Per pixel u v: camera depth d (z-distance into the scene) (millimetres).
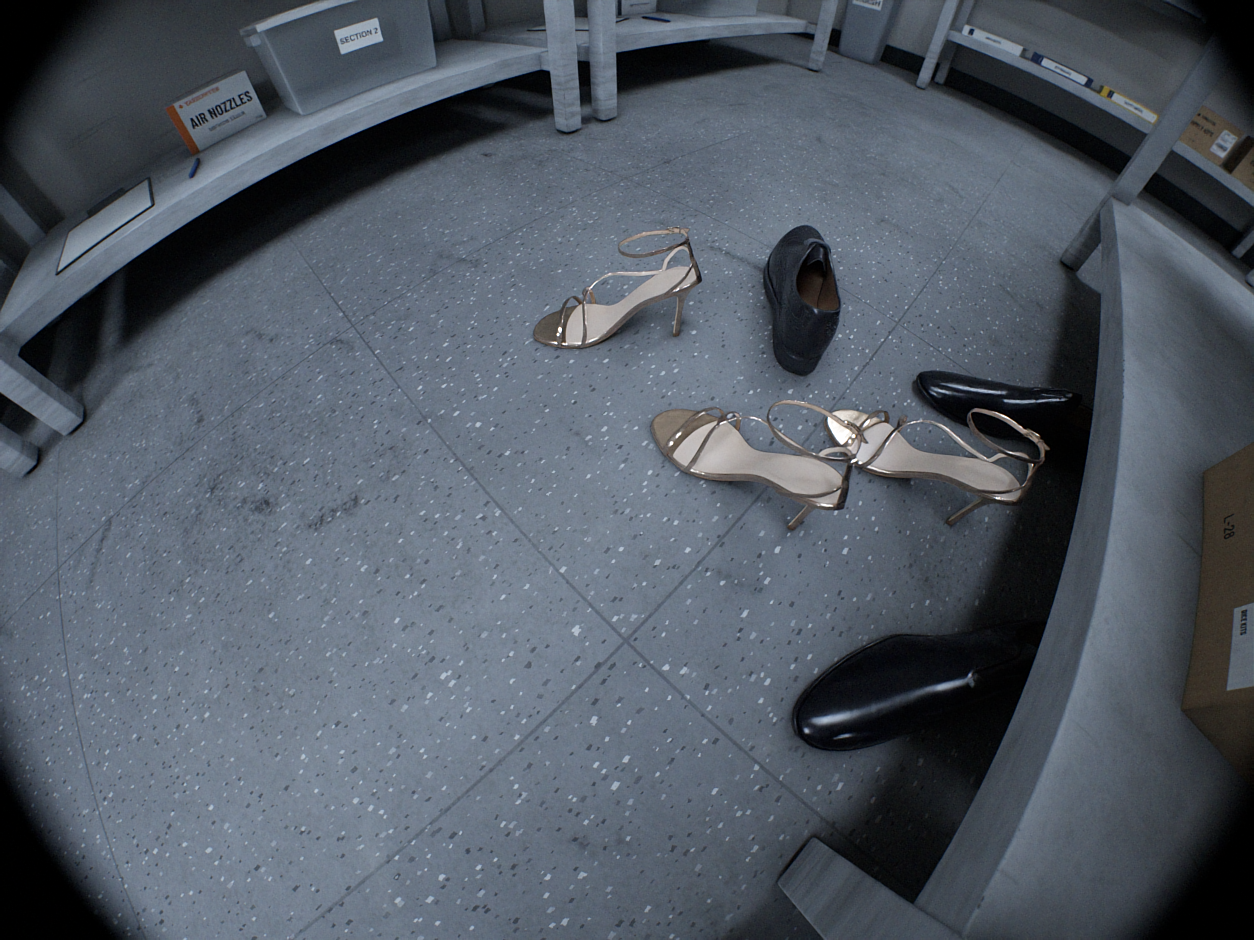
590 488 464
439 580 407
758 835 292
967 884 140
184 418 510
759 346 577
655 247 695
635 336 582
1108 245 511
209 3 595
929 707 300
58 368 587
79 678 304
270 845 260
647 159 891
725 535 438
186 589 379
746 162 900
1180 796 130
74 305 715
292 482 459
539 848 286
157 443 486
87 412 519
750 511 452
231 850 250
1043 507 449
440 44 1006
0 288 480
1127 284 405
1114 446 272
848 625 387
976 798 181
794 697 354
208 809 265
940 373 527
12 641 305
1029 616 379
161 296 689
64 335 649
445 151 951
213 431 498
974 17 1416
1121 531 224
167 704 311
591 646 380
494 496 457
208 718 311
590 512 450
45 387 430
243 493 449
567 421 509
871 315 622
